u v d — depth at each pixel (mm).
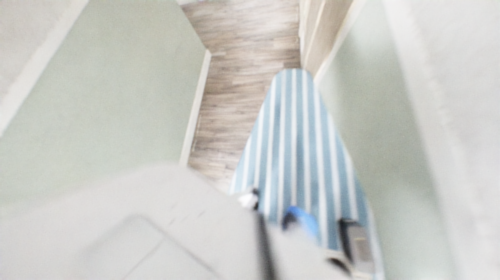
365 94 333
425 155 195
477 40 148
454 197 158
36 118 472
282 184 273
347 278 64
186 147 1261
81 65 574
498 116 132
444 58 177
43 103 485
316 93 317
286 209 258
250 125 1264
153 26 893
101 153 653
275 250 56
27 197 461
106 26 652
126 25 736
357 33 378
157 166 66
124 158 754
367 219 230
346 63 432
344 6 471
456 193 156
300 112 311
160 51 954
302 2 1402
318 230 239
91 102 610
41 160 486
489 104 138
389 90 262
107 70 662
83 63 580
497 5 136
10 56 422
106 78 660
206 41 1745
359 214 234
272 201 267
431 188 186
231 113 1345
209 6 1963
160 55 955
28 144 459
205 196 64
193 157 1281
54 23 501
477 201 142
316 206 250
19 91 436
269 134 310
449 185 163
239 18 1753
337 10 547
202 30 1829
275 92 340
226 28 1744
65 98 535
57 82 514
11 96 423
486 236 134
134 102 794
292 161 282
